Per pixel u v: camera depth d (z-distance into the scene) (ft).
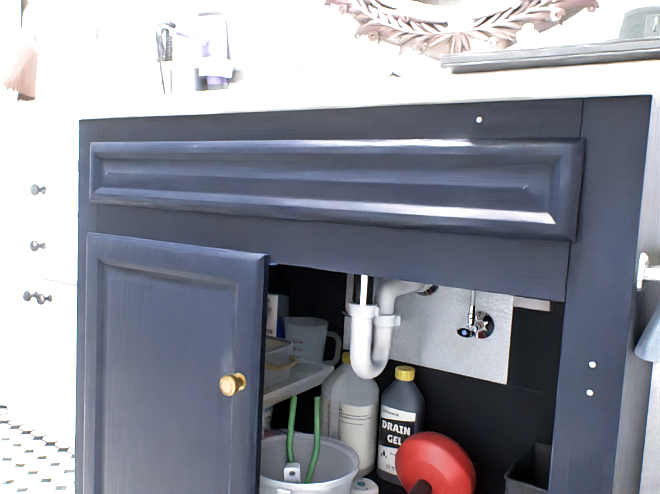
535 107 2.030
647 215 2.104
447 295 4.157
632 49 1.733
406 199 2.272
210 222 2.903
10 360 5.268
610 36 3.510
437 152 2.167
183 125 2.973
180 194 2.939
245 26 5.045
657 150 2.211
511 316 3.916
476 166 2.114
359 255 2.445
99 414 3.384
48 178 4.763
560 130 1.989
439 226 2.185
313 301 4.759
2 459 4.966
